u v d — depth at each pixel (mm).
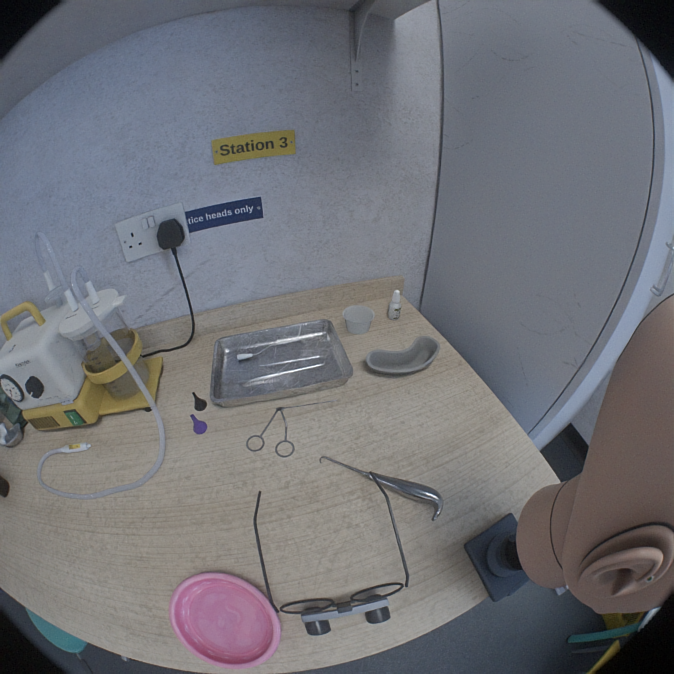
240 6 173
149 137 296
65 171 248
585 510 68
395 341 512
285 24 228
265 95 320
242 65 269
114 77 184
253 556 223
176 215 396
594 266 230
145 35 149
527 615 376
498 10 115
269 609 157
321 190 466
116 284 429
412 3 170
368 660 388
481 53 224
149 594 154
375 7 203
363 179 473
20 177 186
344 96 355
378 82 345
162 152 323
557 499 123
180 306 515
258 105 329
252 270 524
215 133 338
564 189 237
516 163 300
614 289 204
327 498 285
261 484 299
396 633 145
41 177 221
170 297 494
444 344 501
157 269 449
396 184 497
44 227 282
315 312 595
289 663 116
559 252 284
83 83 154
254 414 386
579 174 201
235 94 303
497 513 242
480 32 188
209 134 336
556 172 237
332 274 590
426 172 494
